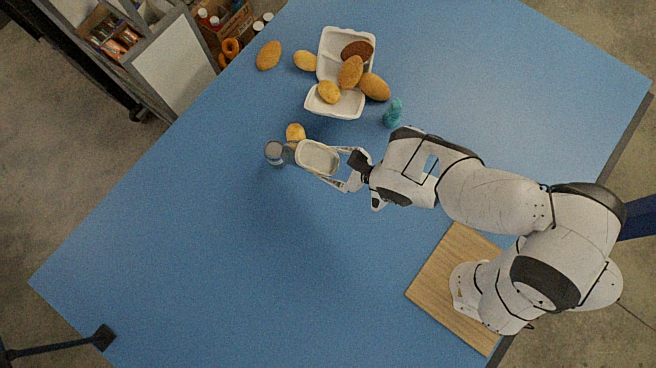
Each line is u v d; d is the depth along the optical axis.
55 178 2.219
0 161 2.247
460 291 1.163
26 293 2.045
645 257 2.094
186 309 1.224
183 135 1.383
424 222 1.298
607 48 2.450
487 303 0.874
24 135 2.291
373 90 1.367
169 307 1.225
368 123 1.395
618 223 0.589
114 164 2.241
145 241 1.282
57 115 2.326
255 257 1.268
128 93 2.149
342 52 1.378
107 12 1.652
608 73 1.451
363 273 1.254
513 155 1.362
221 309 1.224
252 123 1.396
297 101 1.419
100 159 2.250
